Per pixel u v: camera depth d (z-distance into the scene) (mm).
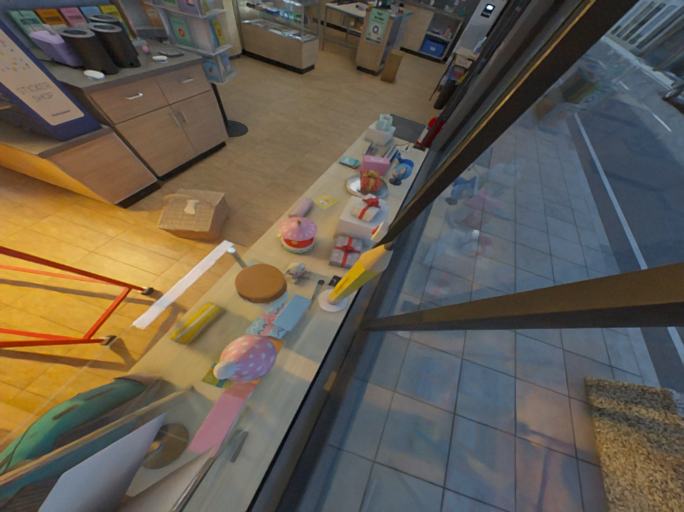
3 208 1513
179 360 857
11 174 1669
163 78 1439
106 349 1186
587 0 175
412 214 455
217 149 2227
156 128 1566
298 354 942
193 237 1623
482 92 1621
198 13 1480
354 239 1248
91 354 1163
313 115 2960
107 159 1392
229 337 932
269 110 2833
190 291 1427
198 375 842
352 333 1049
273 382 871
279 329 888
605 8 167
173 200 1526
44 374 1088
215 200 1596
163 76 1433
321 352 962
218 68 1796
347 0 4256
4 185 1609
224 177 2040
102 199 1507
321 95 3335
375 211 1069
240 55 3626
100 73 1195
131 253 1497
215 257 1588
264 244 1213
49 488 470
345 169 1713
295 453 783
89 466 214
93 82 1168
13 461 421
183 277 1469
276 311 925
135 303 1333
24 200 1572
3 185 1608
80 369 1123
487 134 273
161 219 1446
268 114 2776
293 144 2516
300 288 1108
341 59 4379
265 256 1173
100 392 587
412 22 4935
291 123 2754
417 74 4696
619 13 167
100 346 1188
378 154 1913
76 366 1126
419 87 4278
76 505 212
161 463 695
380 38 3660
